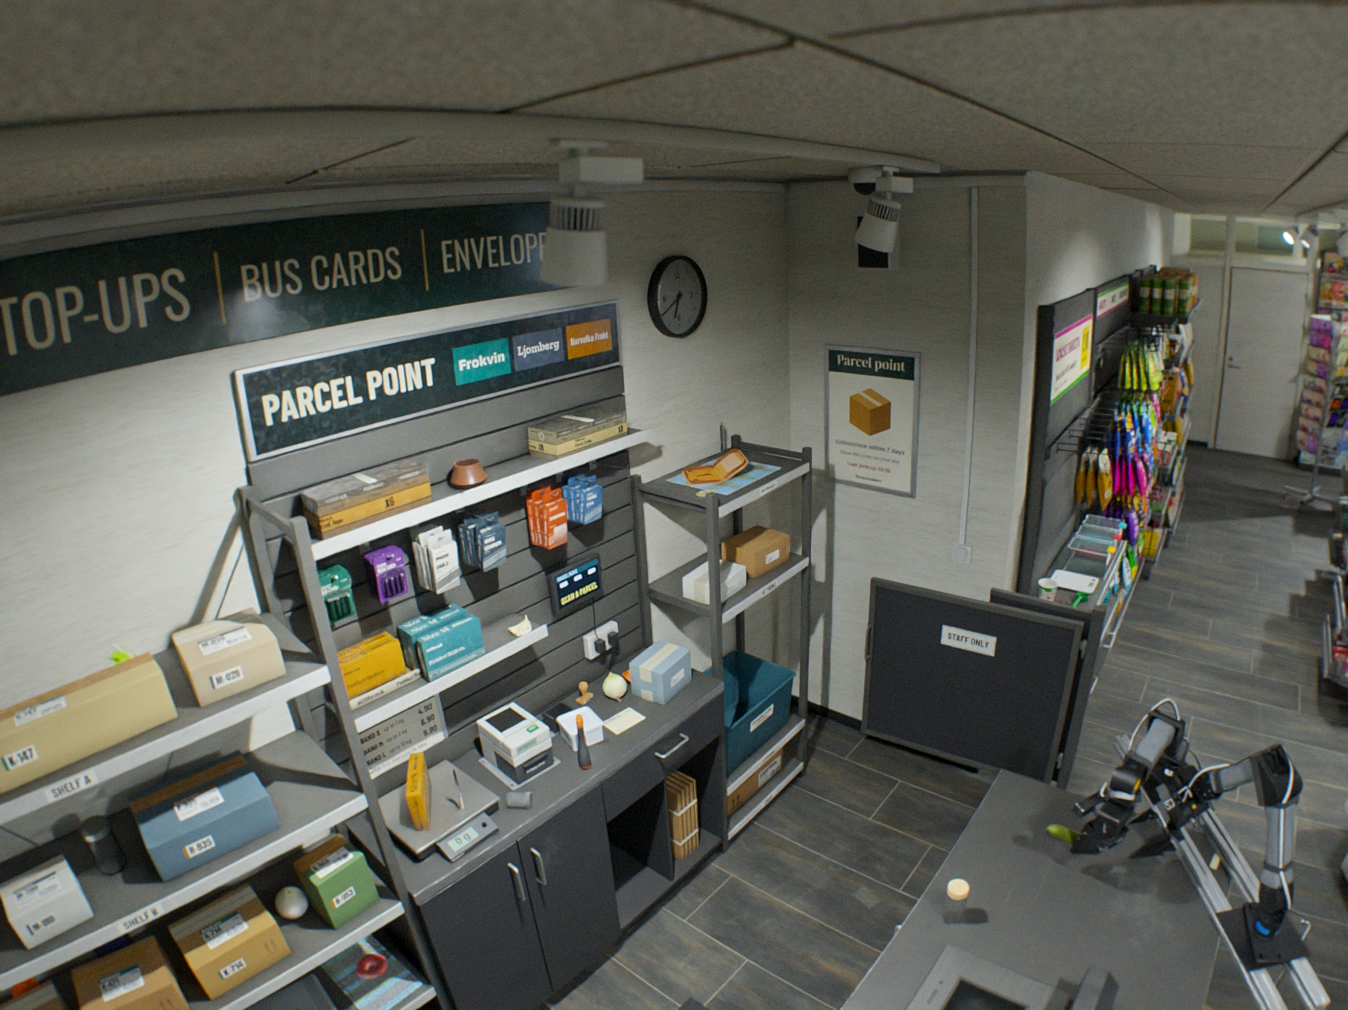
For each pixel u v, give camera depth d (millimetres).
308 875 1585
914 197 2855
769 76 889
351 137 894
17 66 416
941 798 3122
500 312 2207
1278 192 2893
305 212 1701
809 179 3143
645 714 2487
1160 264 6487
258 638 1442
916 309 2974
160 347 1449
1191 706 3449
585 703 2559
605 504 2634
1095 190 3584
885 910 2557
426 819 1879
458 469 2019
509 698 2410
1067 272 3192
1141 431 3620
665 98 1026
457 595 2201
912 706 3273
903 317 3021
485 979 1935
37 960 1002
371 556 1837
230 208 1533
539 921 2085
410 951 1972
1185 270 5249
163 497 1530
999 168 2491
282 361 1694
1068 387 3229
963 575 3106
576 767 2229
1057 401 3103
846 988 2237
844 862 2824
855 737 3615
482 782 2162
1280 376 6817
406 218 1875
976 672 3038
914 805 3102
